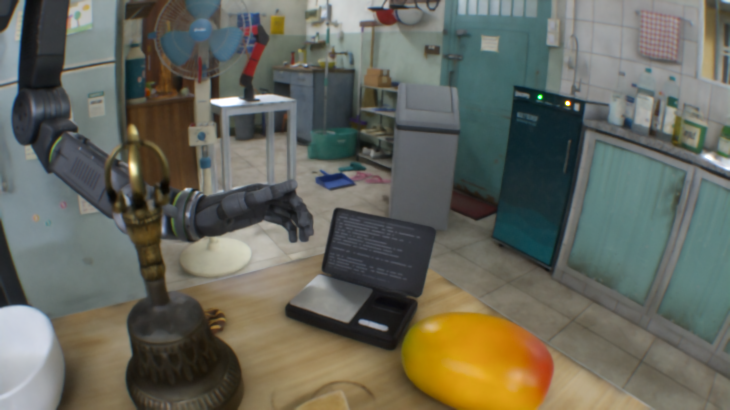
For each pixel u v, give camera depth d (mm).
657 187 1316
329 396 263
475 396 244
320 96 3860
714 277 1111
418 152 2185
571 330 1494
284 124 4786
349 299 397
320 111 3923
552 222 1849
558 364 326
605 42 1813
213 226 436
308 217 445
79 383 256
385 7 3354
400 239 429
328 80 3842
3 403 149
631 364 1251
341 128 3964
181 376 236
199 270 1769
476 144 2869
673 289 1293
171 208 414
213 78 4249
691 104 1460
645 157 1342
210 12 1427
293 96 4169
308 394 295
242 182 3045
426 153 2185
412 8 2851
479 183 2921
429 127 2125
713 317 1113
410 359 280
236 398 267
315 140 3677
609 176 1513
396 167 2229
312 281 425
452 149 2167
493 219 2596
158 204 220
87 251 1224
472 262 2042
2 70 806
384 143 3793
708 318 1136
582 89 2035
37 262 1098
